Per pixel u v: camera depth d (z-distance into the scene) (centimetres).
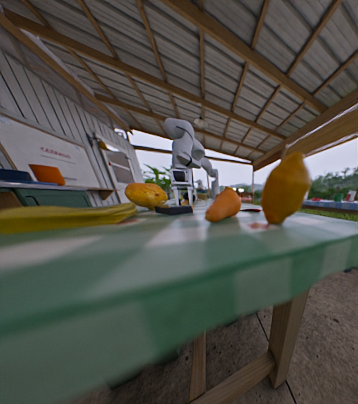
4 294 5.3
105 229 15.5
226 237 12.9
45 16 131.4
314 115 237.2
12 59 128.4
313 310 73.3
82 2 116.9
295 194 14.1
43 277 6.4
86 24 134.7
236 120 252.3
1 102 117.3
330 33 123.3
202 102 216.5
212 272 7.5
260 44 137.5
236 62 159.2
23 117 131.2
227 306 8.7
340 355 52.5
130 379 44.4
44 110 150.1
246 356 51.9
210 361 50.3
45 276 6.5
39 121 144.0
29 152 132.7
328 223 20.2
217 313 8.4
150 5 117.3
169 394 41.8
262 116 252.6
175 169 39.1
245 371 36.2
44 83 153.3
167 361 49.4
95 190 207.6
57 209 20.0
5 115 119.0
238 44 132.5
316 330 62.3
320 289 90.1
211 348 54.6
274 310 35.4
